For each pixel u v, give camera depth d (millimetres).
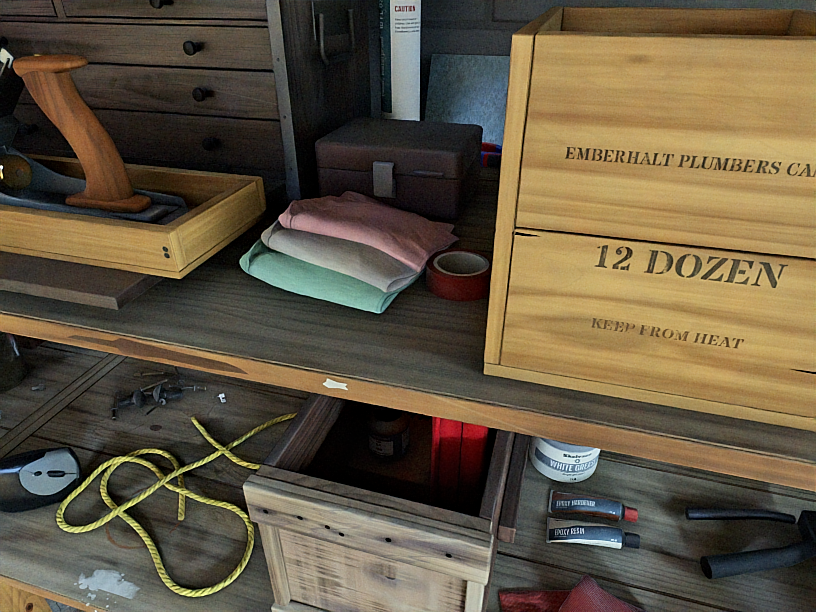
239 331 382
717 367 293
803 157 233
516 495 601
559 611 613
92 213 448
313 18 556
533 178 270
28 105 666
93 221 398
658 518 743
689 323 285
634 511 725
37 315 401
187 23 559
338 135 574
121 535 721
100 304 385
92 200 465
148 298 422
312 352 361
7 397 960
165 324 390
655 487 788
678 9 431
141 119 631
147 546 701
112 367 1033
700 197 253
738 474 293
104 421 907
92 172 449
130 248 397
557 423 310
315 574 541
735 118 233
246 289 434
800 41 214
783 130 230
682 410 312
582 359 314
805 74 219
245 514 738
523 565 684
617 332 299
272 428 892
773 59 219
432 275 420
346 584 534
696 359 294
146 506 761
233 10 538
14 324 407
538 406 315
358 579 522
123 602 644
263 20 539
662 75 233
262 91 572
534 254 290
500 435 526
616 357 307
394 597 521
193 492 782
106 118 644
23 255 434
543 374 327
